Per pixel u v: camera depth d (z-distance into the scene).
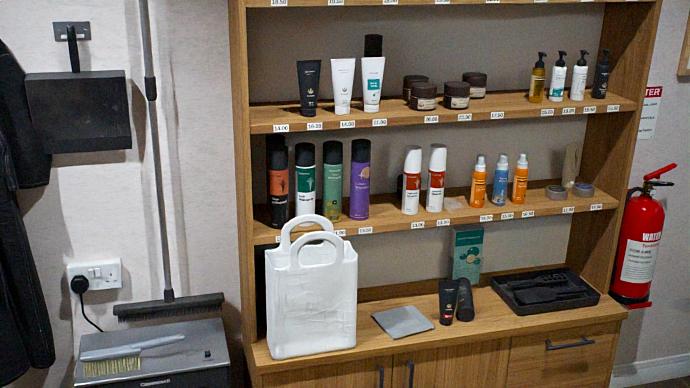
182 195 2.012
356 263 1.860
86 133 1.836
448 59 2.068
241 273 2.087
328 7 1.915
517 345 2.134
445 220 2.006
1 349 1.889
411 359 2.042
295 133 2.026
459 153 2.198
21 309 1.910
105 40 1.799
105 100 1.803
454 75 2.093
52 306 2.031
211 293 2.112
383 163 2.139
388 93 2.057
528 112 1.947
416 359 2.047
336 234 1.927
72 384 2.143
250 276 1.898
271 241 1.881
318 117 1.824
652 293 2.666
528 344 2.145
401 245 2.268
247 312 2.004
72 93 1.771
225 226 2.084
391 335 2.014
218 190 2.036
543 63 1.969
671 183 2.350
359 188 1.937
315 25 1.923
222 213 2.066
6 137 1.760
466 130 2.174
